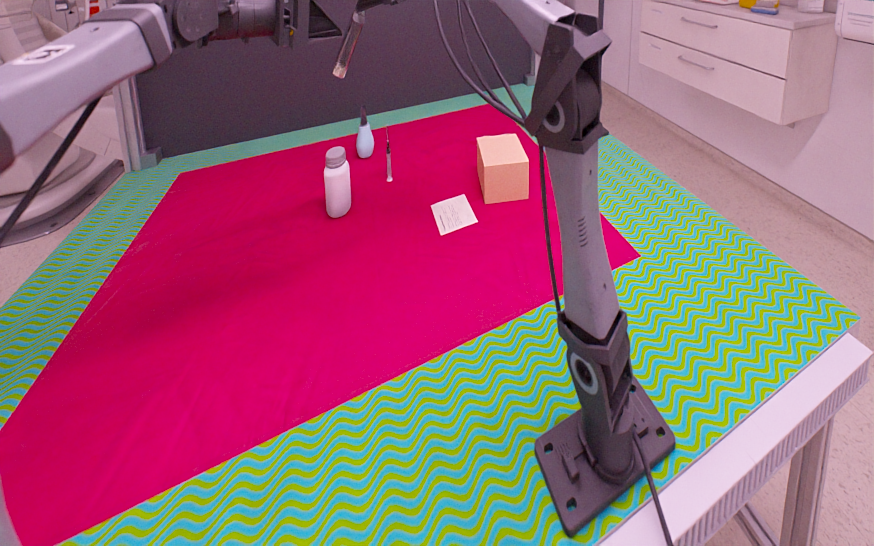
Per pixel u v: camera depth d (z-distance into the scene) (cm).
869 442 102.4
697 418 47.0
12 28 188.8
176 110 106.5
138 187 94.4
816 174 179.5
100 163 226.2
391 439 45.8
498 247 73.3
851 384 52.3
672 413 47.5
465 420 47.4
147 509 40.7
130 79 99.2
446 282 66.2
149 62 36.2
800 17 162.2
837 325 57.5
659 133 260.6
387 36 128.4
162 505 40.9
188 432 46.9
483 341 56.5
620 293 63.5
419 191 90.0
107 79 31.9
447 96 140.5
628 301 62.0
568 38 38.4
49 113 27.3
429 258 71.3
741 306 60.7
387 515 39.8
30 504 41.2
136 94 101.6
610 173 95.0
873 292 144.0
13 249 175.5
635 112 291.6
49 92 27.3
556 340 56.4
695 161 228.1
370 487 41.8
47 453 45.3
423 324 59.2
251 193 90.9
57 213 197.5
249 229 79.6
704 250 71.5
